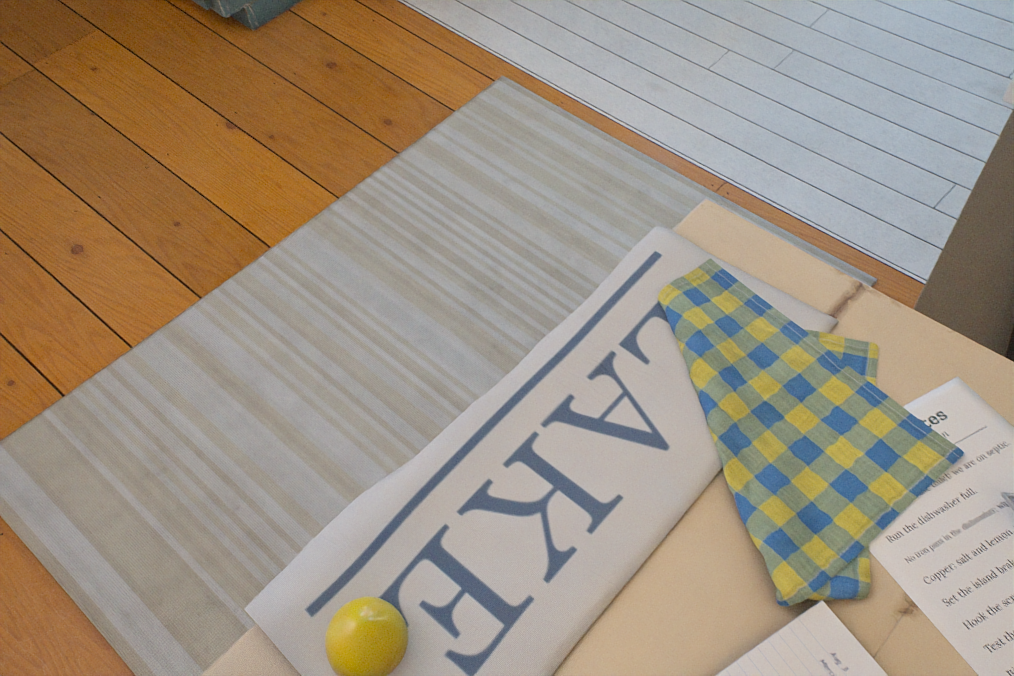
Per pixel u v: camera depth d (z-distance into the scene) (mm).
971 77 2145
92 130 2245
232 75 2338
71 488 1675
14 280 1981
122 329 1886
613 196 2005
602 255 1909
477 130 2158
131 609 1536
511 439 642
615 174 2044
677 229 752
